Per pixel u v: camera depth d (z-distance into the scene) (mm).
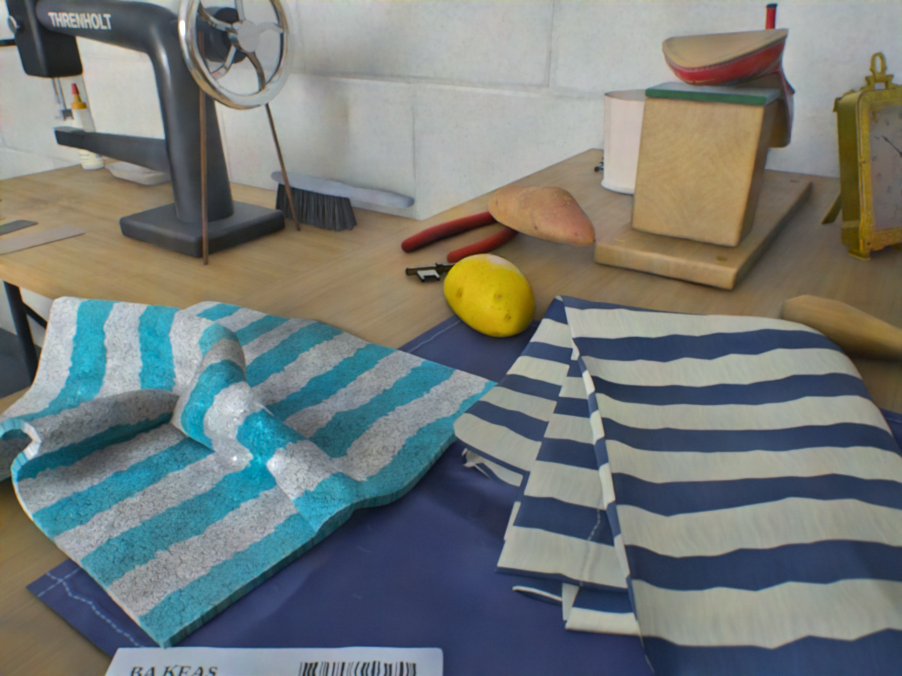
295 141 1182
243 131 1246
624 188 674
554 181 720
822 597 203
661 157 489
